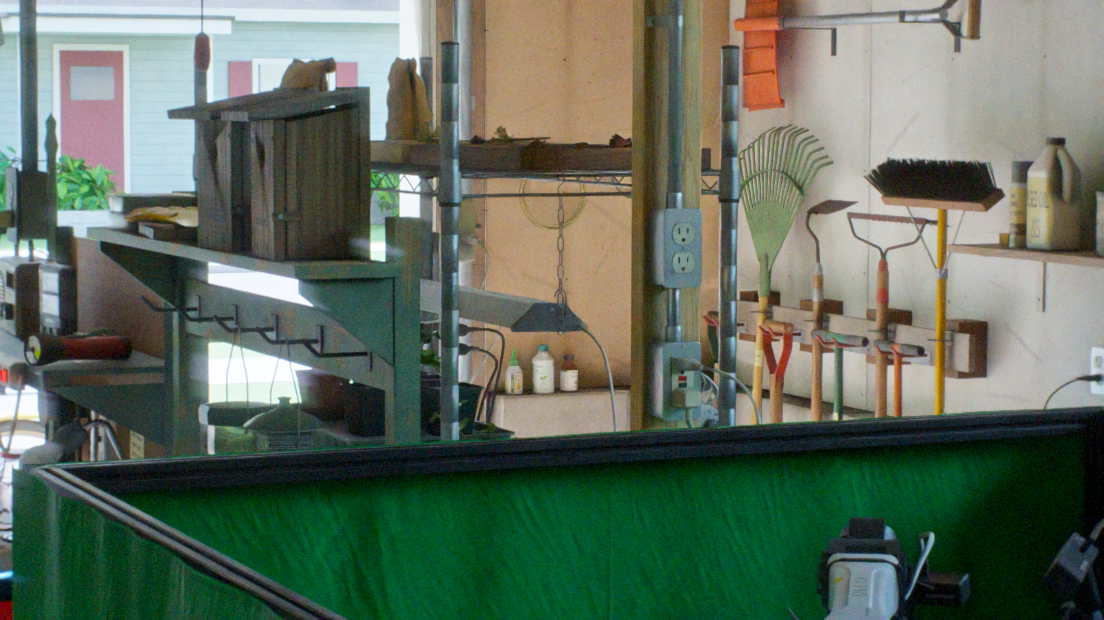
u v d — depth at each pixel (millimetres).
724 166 3672
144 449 4827
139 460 2776
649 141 3522
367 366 3621
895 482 3193
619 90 7477
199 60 4280
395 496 2919
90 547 2464
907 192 6410
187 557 2201
